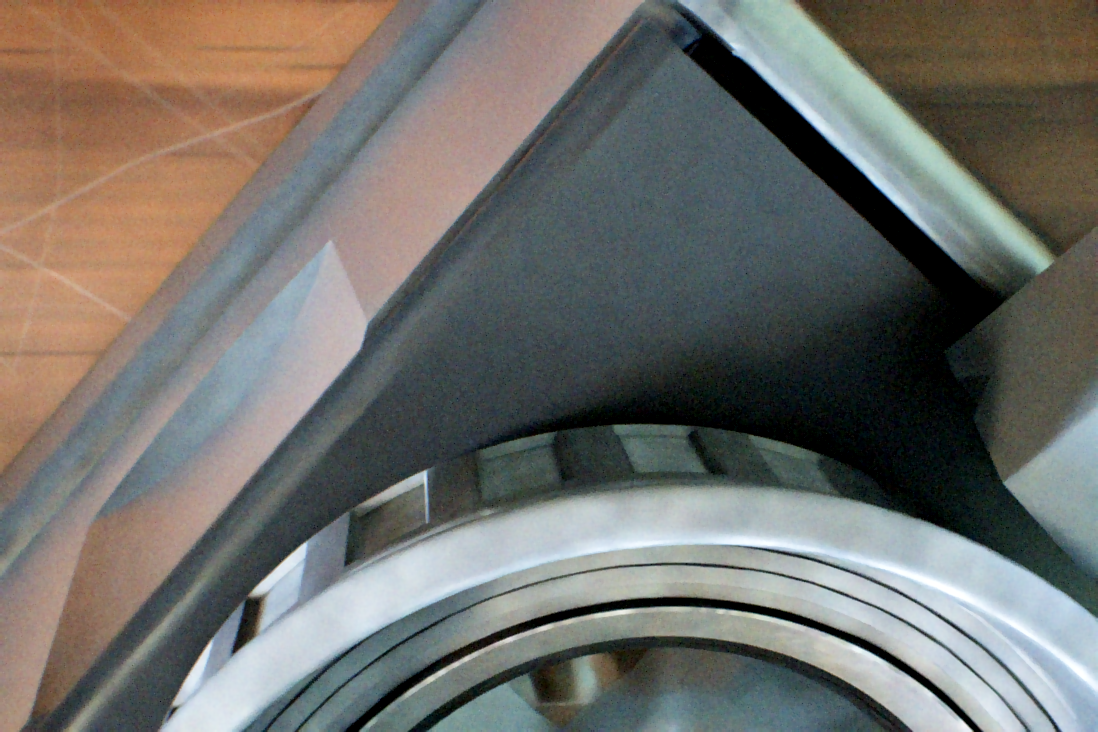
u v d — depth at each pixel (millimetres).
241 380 133
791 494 81
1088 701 88
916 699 95
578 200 98
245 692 79
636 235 99
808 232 100
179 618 100
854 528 82
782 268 101
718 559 90
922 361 103
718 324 101
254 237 147
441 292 98
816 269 101
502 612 89
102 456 149
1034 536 107
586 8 112
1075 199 186
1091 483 85
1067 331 90
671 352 101
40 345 175
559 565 89
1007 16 180
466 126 118
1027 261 101
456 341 99
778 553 91
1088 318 89
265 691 79
